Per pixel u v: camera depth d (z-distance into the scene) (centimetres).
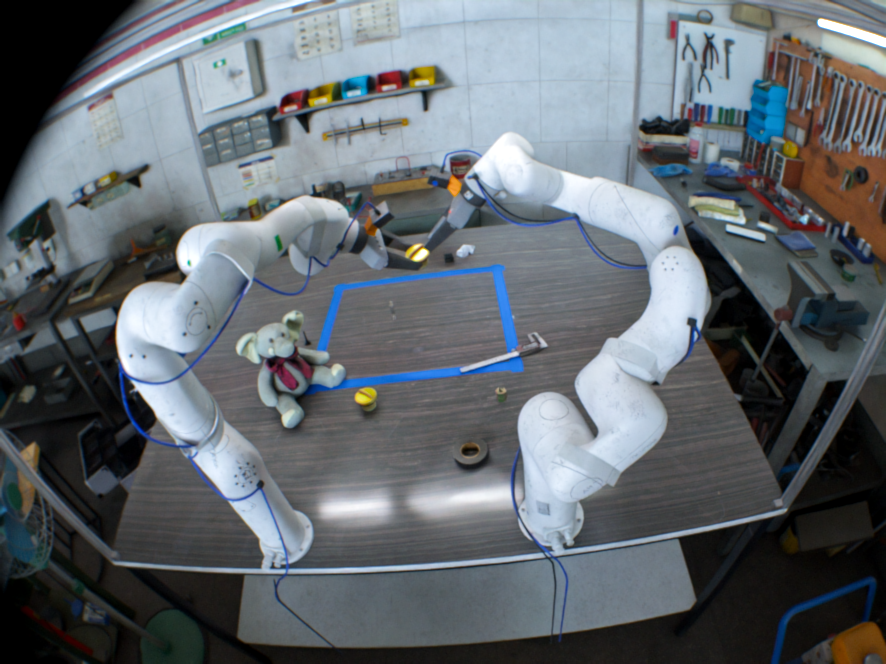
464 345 133.8
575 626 146.3
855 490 167.2
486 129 215.8
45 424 239.8
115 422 234.6
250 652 140.1
